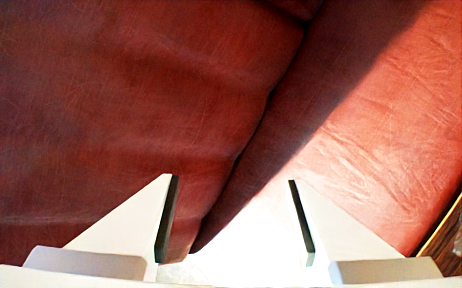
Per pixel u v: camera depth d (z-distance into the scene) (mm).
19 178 437
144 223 75
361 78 616
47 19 371
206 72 567
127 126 512
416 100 559
